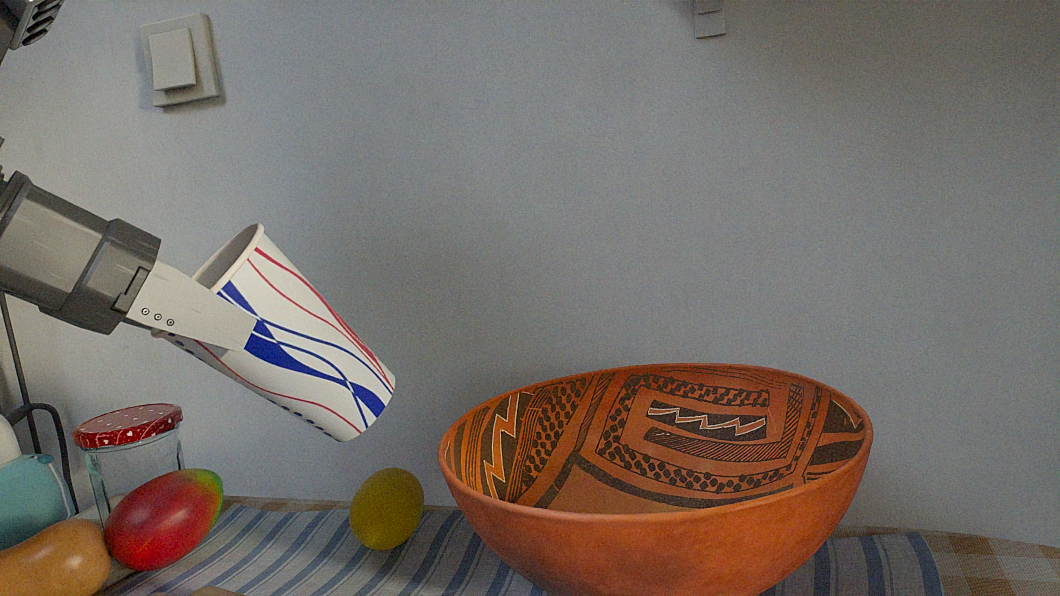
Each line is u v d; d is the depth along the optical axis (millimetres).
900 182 577
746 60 595
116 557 546
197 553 586
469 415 513
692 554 344
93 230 365
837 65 575
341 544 576
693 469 548
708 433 557
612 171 647
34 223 349
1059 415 573
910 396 605
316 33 711
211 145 774
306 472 818
